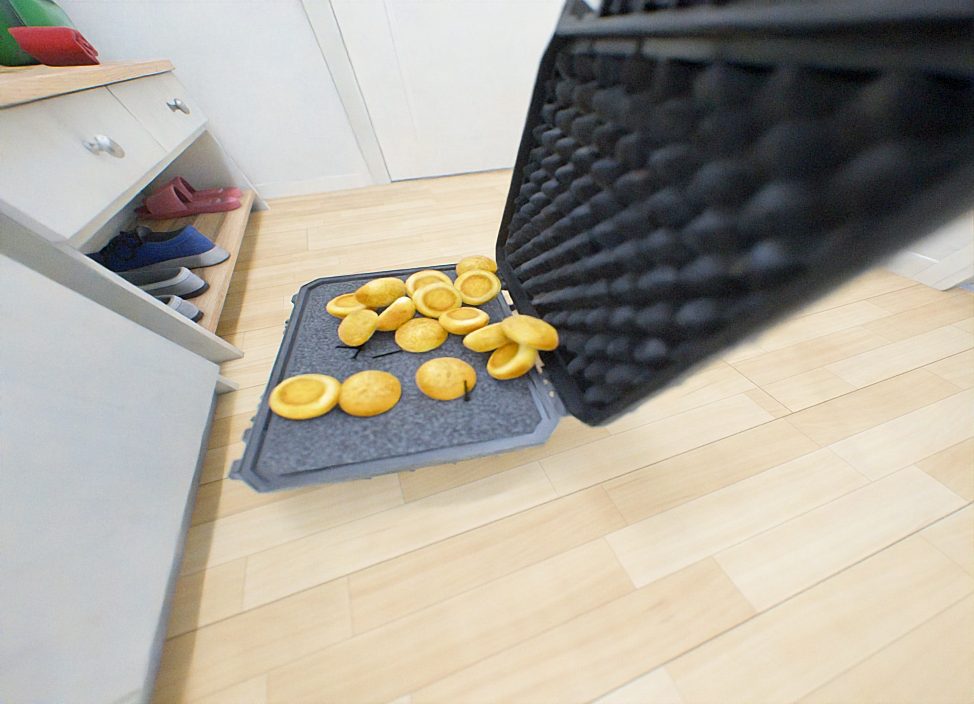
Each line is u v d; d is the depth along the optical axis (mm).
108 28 779
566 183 338
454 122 1197
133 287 425
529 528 383
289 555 368
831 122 138
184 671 301
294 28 872
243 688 292
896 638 309
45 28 513
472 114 1193
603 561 358
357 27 908
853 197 121
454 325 405
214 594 343
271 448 329
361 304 449
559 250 348
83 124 439
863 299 696
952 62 100
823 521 383
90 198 398
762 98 147
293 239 957
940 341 599
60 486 253
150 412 353
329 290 536
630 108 229
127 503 293
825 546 365
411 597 338
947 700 280
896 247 106
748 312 168
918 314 656
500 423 345
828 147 138
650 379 240
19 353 264
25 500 231
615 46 246
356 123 1095
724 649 305
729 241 184
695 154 195
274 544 376
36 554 225
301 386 348
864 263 113
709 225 178
